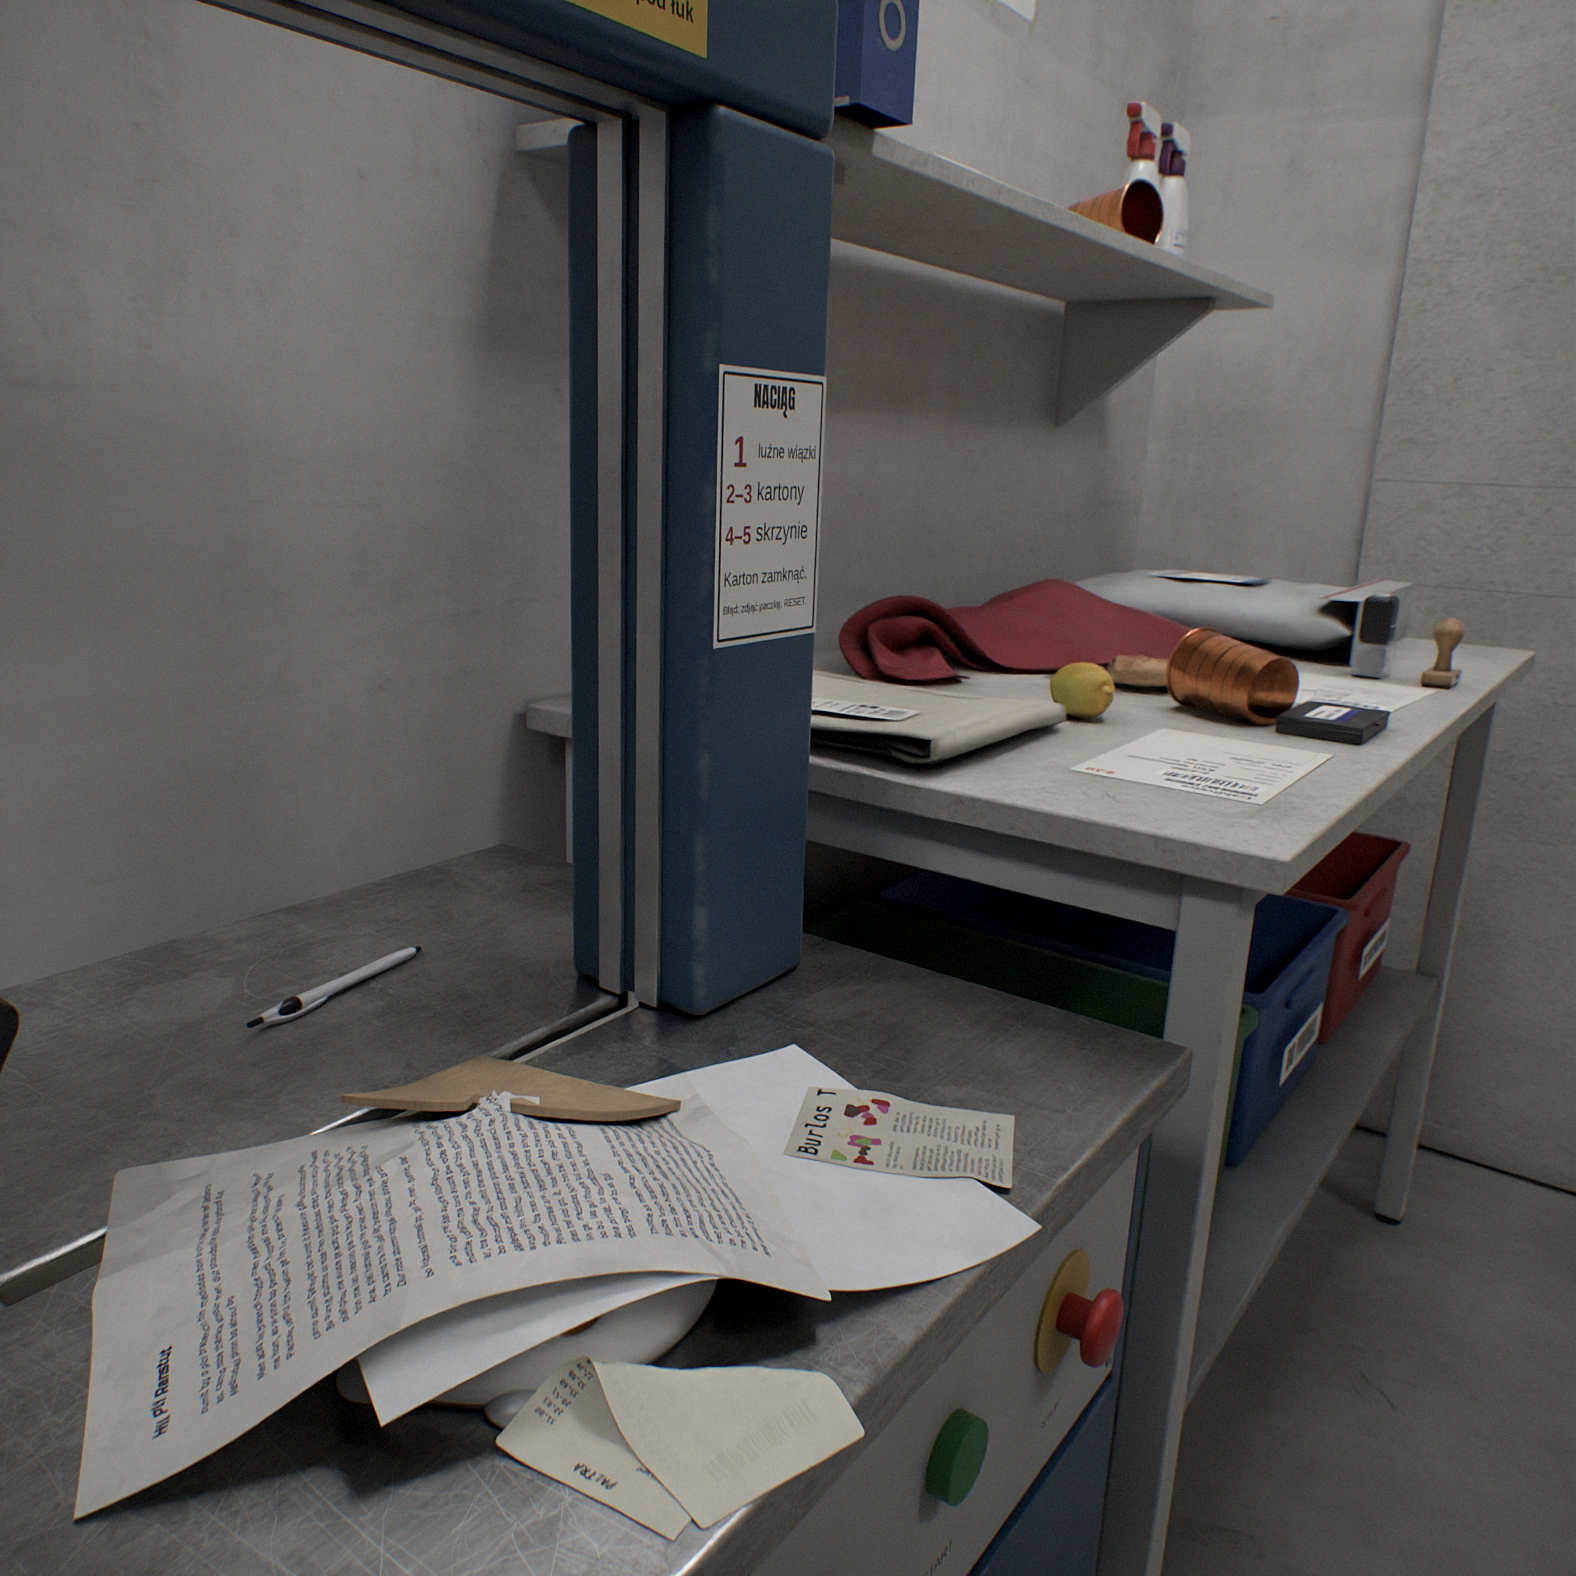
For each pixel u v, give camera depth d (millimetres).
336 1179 536
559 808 1244
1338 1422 1568
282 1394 423
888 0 934
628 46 579
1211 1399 1598
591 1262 460
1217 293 1737
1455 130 1893
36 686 829
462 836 1149
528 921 911
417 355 1018
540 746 1208
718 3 619
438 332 1030
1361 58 1994
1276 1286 1824
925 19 1501
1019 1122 661
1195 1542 1385
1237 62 2098
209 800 943
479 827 1164
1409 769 1091
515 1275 450
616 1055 717
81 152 793
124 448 847
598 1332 463
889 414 1593
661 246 663
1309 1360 1675
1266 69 2075
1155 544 2331
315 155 918
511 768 1183
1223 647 1206
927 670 1331
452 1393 448
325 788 1022
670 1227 490
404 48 555
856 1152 625
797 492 743
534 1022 753
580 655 761
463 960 839
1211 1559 1365
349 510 994
